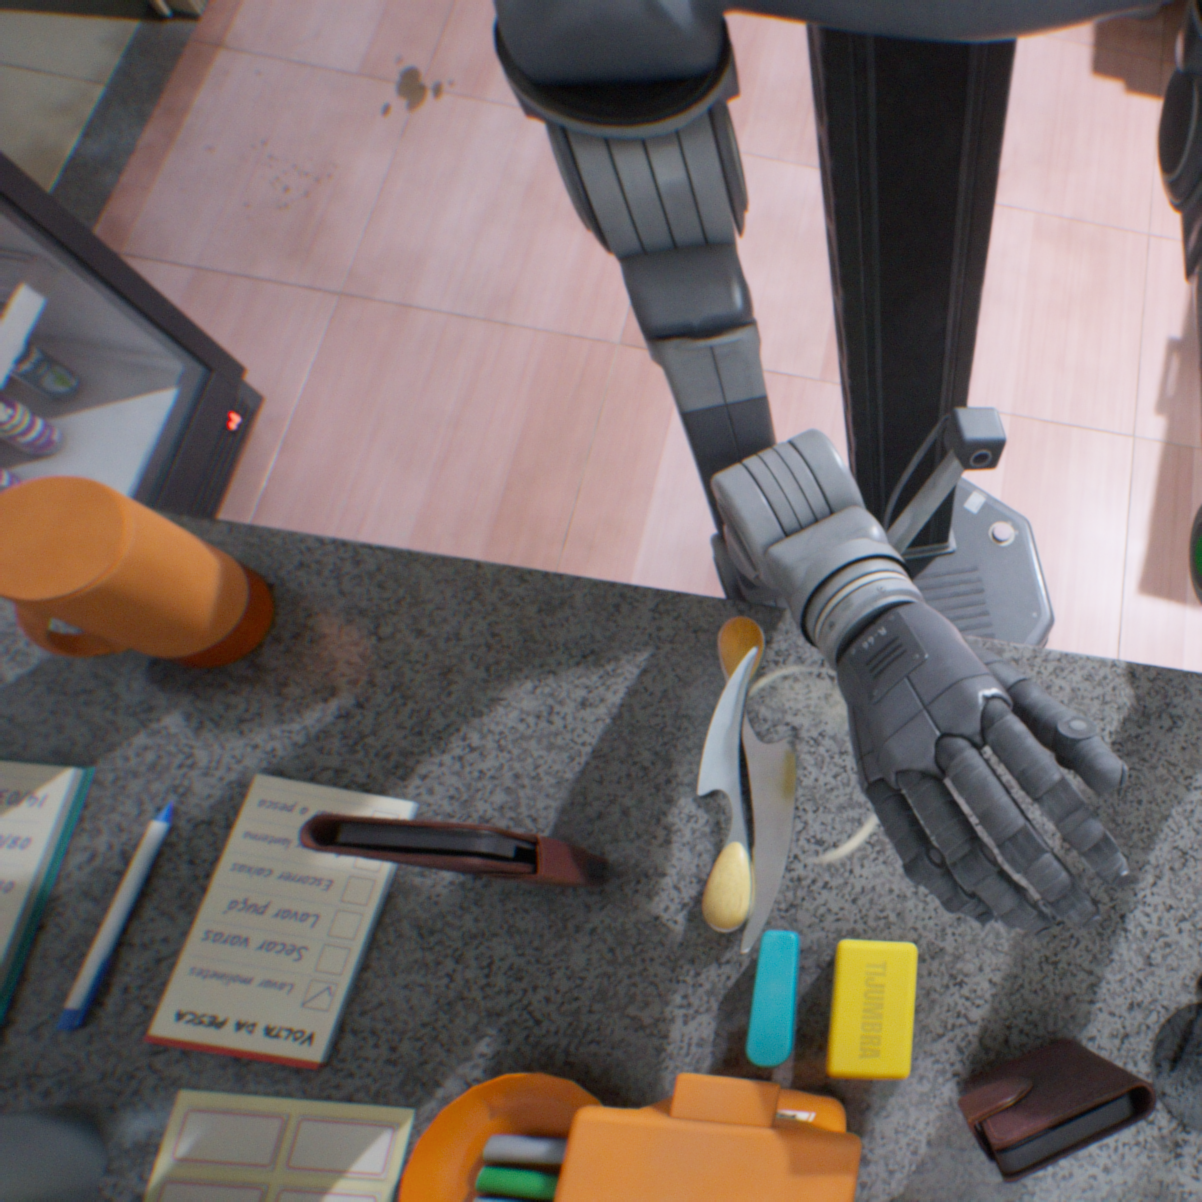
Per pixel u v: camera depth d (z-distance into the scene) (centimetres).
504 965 47.9
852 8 40.9
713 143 42.9
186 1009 44.9
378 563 53.0
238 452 141.7
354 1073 45.6
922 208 68.3
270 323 152.8
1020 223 179.8
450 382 154.2
